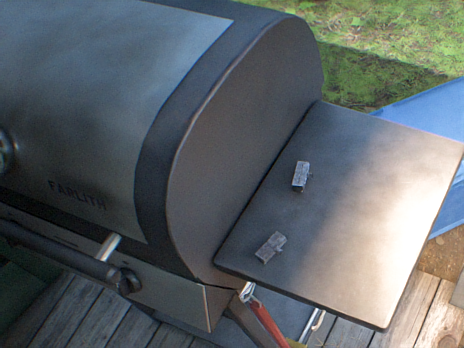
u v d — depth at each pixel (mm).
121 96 527
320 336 1521
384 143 753
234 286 787
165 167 512
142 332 1529
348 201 709
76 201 580
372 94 1938
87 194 561
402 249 675
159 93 526
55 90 541
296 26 637
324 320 1543
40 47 567
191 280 687
